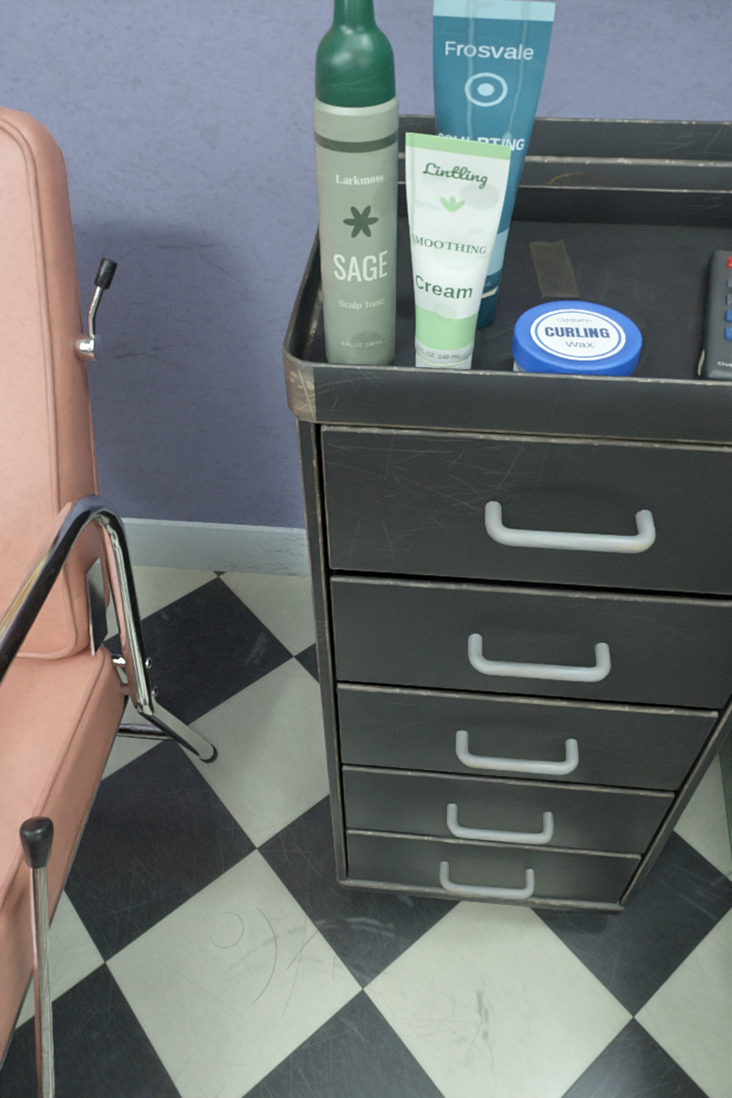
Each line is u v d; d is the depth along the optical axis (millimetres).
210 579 1522
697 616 624
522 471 539
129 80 951
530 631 657
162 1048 1001
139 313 1172
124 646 887
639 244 661
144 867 1154
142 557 1529
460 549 597
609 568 596
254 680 1367
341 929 1094
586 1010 1024
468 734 775
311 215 1045
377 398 499
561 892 1013
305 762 1263
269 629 1440
